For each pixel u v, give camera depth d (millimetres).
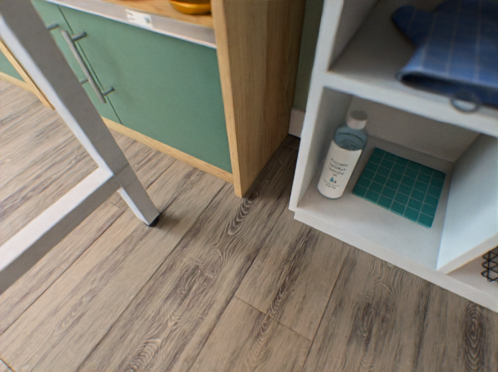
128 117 727
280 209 704
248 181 719
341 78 324
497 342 520
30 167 799
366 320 544
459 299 567
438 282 576
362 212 582
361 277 596
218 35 387
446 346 516
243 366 500
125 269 612
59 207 450
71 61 662
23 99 1002
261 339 526
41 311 560
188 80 499
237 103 490
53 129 900
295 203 580
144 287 587
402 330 533
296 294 576
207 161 686
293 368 497
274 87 614
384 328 536
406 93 302
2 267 389
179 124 625
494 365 498
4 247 407
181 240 653
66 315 555
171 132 670
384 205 585
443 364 499
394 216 575
